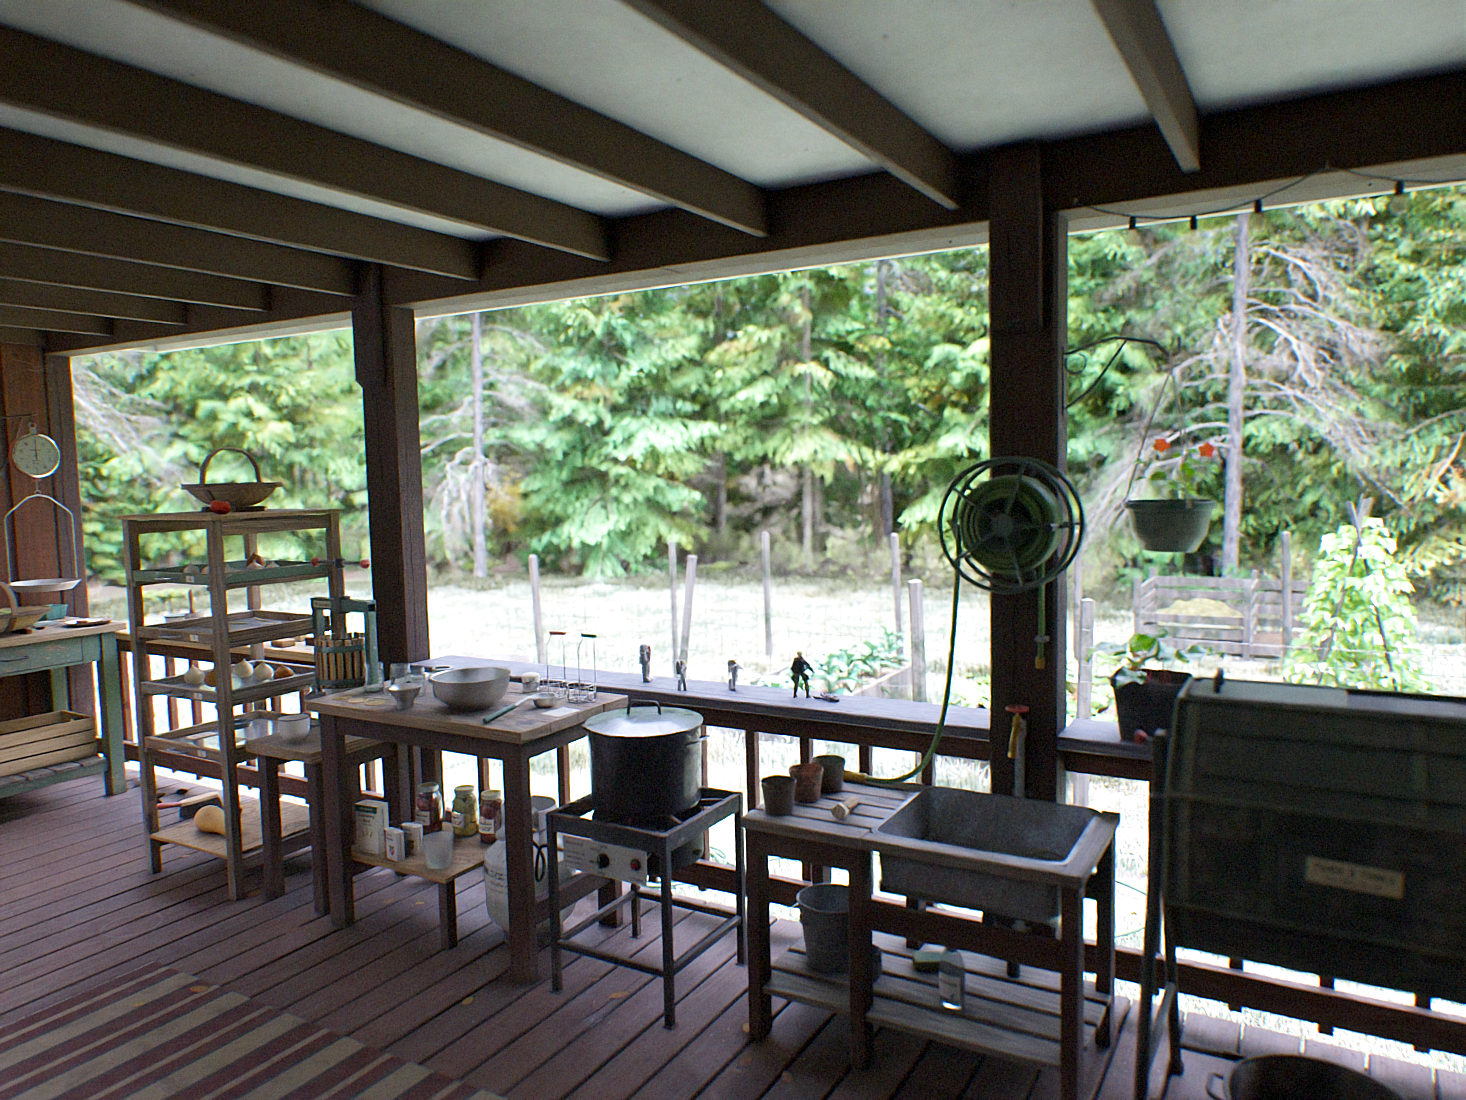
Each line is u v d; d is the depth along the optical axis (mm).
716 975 3181
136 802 5015
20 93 1920
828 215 3085
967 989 2771
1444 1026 2534
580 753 8635
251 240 3663
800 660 3380
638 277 3570
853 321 22102
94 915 3726
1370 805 1870
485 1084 2645
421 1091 2609
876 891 5842
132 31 1942
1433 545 16633
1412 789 1855
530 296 4785
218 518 3714
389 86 1901
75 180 2579
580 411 21847
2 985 3223
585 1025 2914
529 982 3145
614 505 22736
